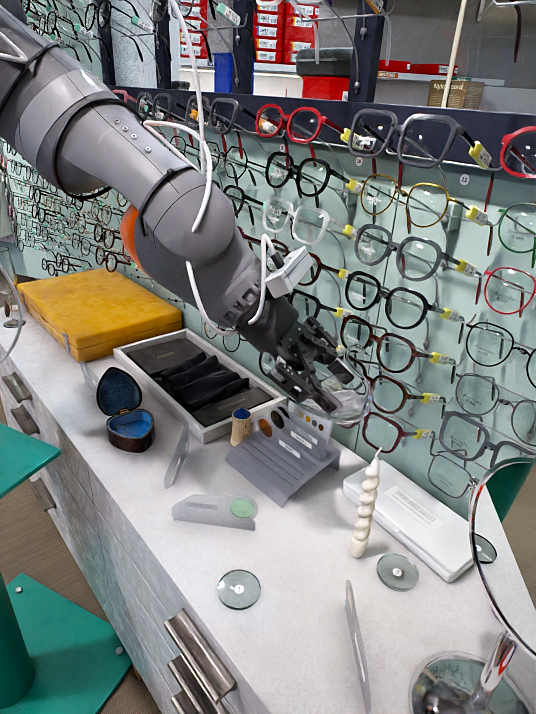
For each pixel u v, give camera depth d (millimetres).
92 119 547
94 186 590
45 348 1264
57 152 551
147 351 1229
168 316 1319
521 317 634
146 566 787
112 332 1225
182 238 537
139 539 767
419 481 850
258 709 580
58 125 544
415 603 676
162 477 870
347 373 684
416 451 837
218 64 1079
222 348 1241
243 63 862
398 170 713
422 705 549
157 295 1446
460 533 750
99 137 541
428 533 748
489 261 646
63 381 1130
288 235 934
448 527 760
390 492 821
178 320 1346
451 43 2790
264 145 916
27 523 1719
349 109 719
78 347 1181
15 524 1713
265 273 574
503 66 2956
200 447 947
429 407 789
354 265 828
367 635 633
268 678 581
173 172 530
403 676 590
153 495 831
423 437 724
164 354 1219
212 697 601
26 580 1510
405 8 2622
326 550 748
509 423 689
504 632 480
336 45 2600
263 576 703
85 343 1188
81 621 1404
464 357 715
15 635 1151
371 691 574
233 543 752
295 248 929
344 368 682
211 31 2389
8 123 556
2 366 1369
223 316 611
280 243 761
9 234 2187
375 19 648
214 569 710
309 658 604
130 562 861
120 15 1228
